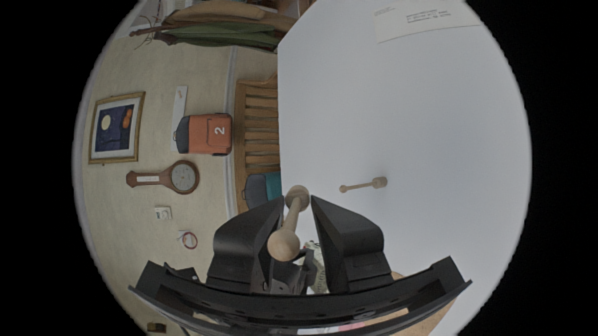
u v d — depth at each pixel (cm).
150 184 86.1
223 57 115.9
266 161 128.5
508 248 7.4
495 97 10.4
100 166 60.4
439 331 12.0
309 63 49.9
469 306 9.6
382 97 29.6
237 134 117.5
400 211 27.2
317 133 48.3
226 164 116.6
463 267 14.2
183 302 5.4
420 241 23.0
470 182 16.0
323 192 46.8
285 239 5.7
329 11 38.7
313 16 45.9
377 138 31.5
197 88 106.8
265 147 128.4
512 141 8.8
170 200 95.8
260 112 127.0
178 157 100.6
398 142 27.6
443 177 20.3
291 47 60.0
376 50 28.7
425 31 17.9
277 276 10.8
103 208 59.3
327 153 44.9
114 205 67.2
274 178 102.6
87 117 47.5
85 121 46.3
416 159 24.6
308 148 52.4
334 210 10.0
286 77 64.0
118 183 71.6
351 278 5.6
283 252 5.5
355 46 33.3
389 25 24.0
